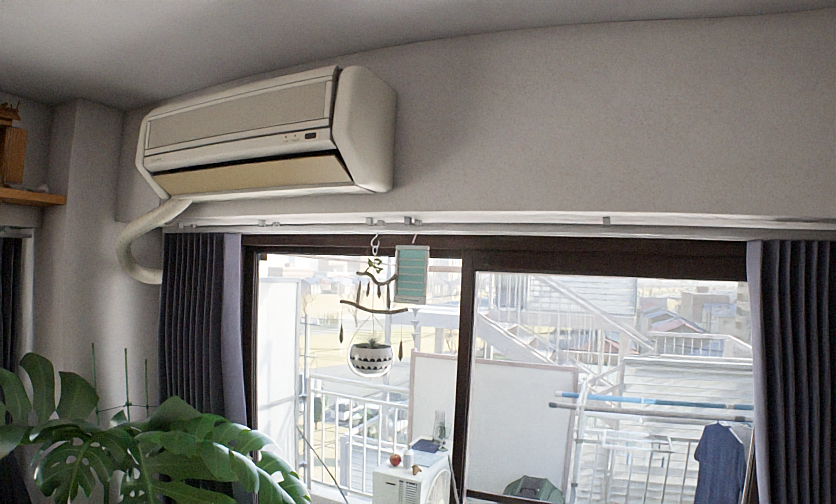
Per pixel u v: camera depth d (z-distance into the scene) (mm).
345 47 1141
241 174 1111
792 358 810
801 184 766
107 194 1541
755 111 801
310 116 964
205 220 1465
